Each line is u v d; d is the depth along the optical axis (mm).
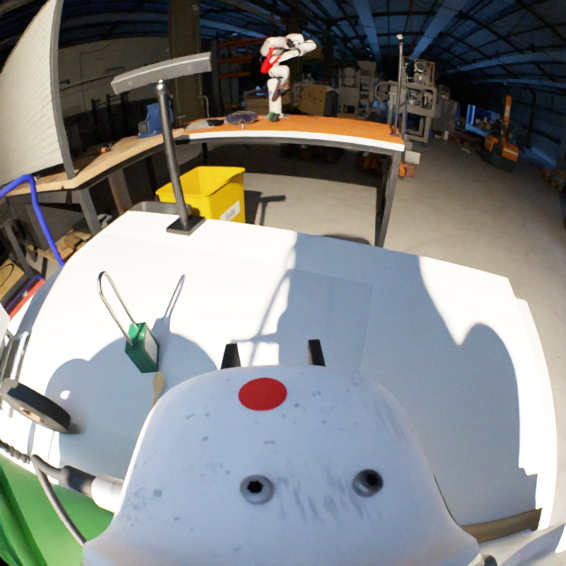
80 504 82
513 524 86
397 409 54
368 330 303
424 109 4334
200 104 4659
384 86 10053
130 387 240
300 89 6582
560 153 7215
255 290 356
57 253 765
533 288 1473
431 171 3395
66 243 1544
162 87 303
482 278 371
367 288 356
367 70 6884
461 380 241
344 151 3767
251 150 3957
